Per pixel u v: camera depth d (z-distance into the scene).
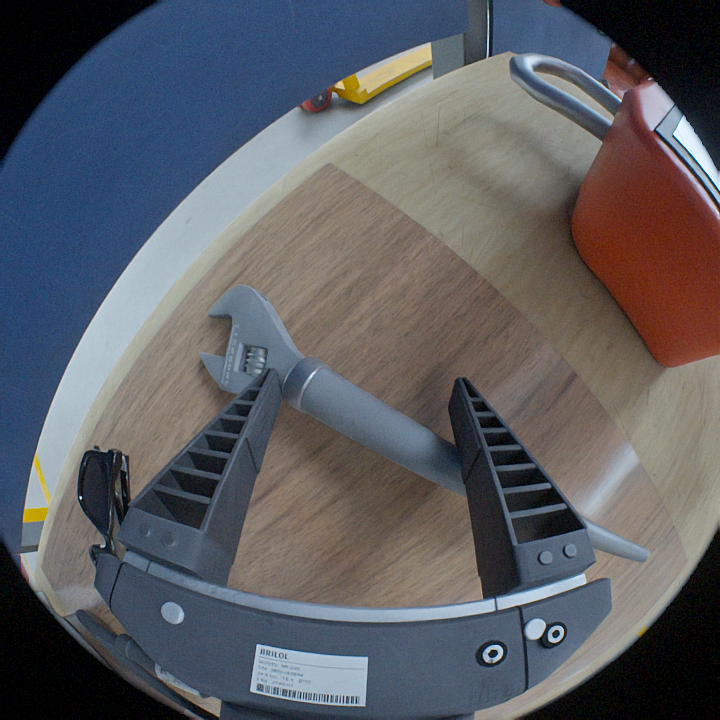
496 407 0.141
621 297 0.125
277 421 0.161
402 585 0.131
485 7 0.141
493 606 0.054
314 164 0.192
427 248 0.162
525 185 0.160
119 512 0.163
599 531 0.088
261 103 0.151
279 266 0.178
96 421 0.194
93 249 0.140
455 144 0.174
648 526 0.102
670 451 0.110
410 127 0.184
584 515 0.118
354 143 0.189
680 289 0.079
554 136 0.162
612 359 0.132
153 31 0.059
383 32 0.142
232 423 0.105
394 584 0.132
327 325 0.165
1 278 0.084
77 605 0.171
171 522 0.064
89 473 0.162
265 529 0.151
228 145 0.163
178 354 0.182
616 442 0.122
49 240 0.106
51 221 0.100
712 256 0.051
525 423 0.136
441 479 0.115
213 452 0.089
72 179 0.095
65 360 0.169
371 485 0.146
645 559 0.072
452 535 0.133
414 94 0.192
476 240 0.159
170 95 0.104
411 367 0.153
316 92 0.168
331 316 0.166
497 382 0.143
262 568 0.147
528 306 0.147
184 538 0.061
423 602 0.127
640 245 0.091
